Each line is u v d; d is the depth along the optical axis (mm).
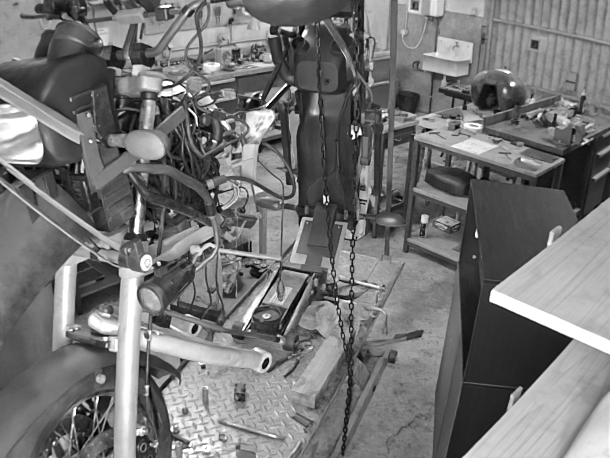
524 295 565
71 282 1451
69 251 1183
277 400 2257
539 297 562
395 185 5791
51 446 1389
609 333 509
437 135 4270
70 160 1136
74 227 1197
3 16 4538
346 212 2416
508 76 5079
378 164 2357
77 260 1456
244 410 2198
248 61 6222
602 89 6439
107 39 5351
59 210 1182
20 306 1085
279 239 4691
